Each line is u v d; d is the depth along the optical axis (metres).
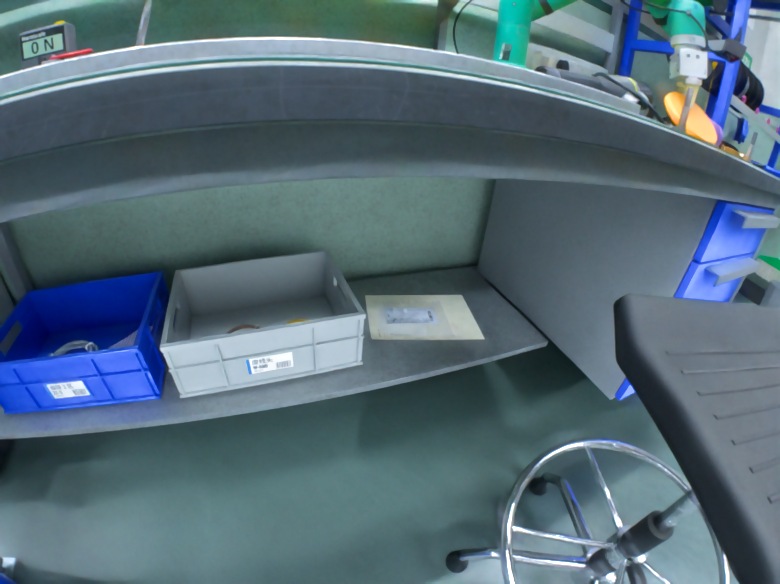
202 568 0.545
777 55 1.107
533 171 0.268
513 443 0.857
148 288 0.795
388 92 0.171
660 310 0.311
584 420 0.917
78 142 0.131
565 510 0.686
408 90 0.173
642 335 0.297
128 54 0.129
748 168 0.342
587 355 0.783
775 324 0.309
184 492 0.680
